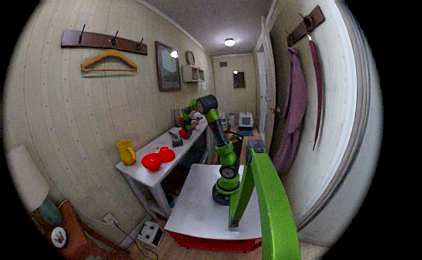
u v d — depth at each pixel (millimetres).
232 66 2991
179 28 1281
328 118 312
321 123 380
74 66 327
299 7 258
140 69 791
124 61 640
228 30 1436
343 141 170
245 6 761
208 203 478
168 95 1172
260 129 2537
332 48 170
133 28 641
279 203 69
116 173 586
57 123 270
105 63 508
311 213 243
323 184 238
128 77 694
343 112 186
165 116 1131
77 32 263
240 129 2840
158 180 477
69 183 273
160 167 574
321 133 373
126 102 696
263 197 87
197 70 1628
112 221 401
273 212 62
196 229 334
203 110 435
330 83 267
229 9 872
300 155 604
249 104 3102
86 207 312
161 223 761
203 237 290
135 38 686
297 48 535
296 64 550
